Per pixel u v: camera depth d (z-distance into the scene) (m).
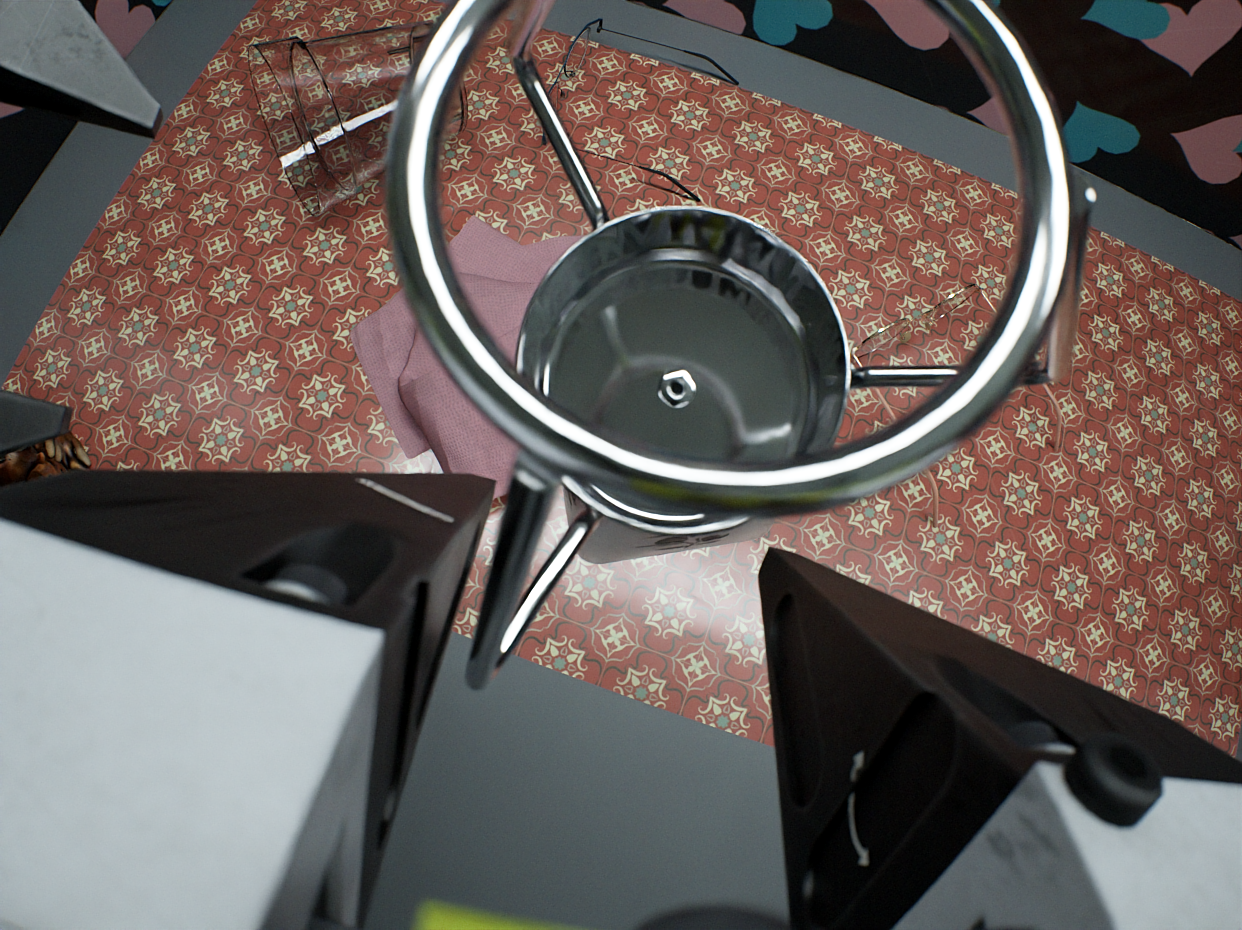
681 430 0.107
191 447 0.493
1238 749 0.475
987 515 0.514
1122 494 0.526
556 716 0.461
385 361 0.515
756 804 0.452
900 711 0.060
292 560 0.053
